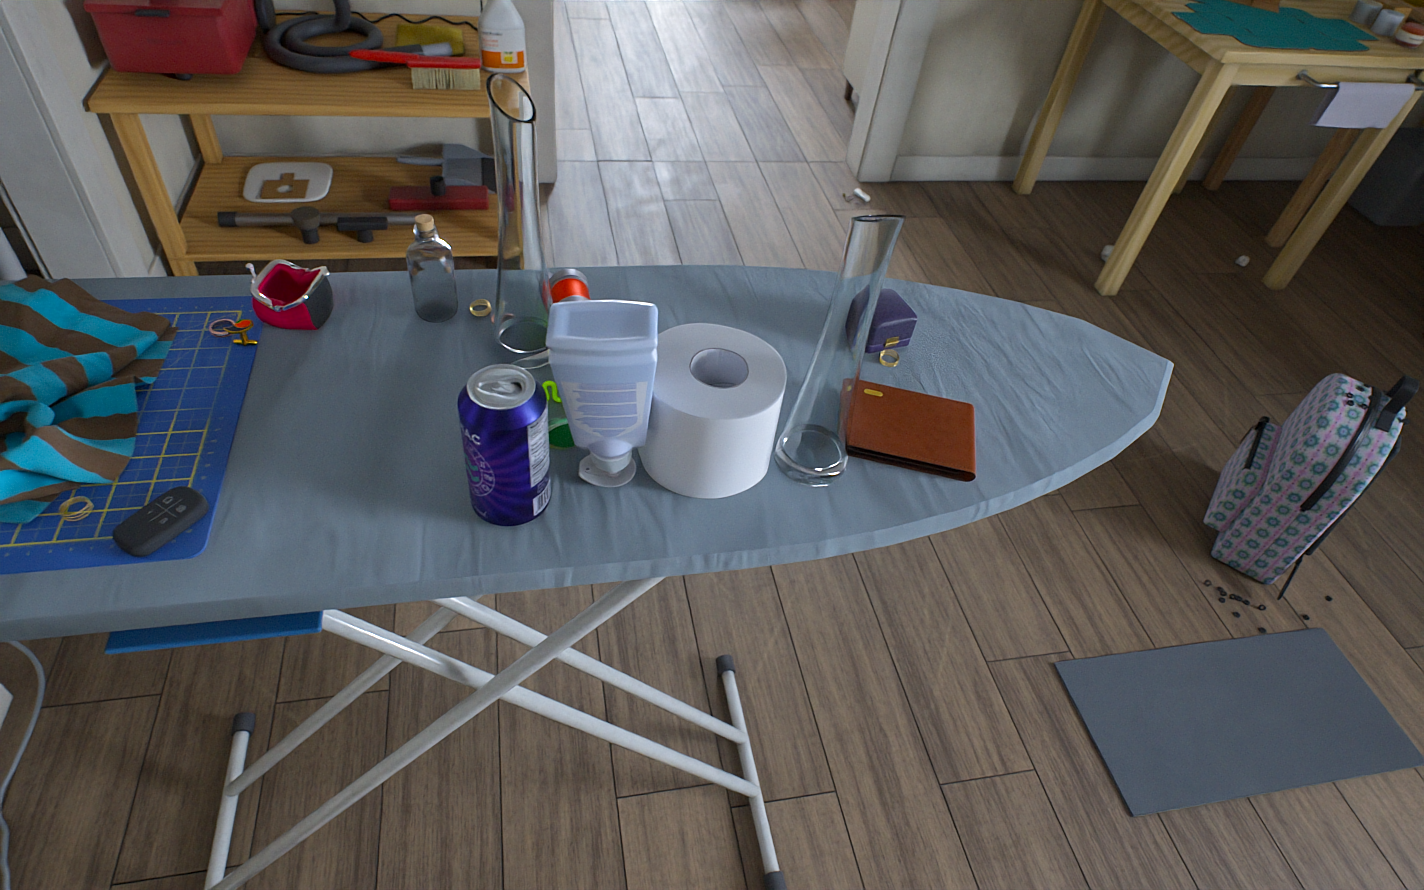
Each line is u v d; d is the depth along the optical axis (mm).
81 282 791
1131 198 3036
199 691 1439
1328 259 2875
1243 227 2971
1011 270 2621
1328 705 1642
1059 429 789
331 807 1068
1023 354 863
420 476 671
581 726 1097
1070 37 2637
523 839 1328
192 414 689
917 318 831
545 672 1528
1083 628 1716
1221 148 3123
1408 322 2650
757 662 1586
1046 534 1882
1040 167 2904
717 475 667
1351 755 1572
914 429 747
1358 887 1410
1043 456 761
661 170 2828
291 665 1488
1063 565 1825
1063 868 1382
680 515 671
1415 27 2158
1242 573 1861
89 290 784
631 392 600
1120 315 2511
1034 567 1813
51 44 1683
